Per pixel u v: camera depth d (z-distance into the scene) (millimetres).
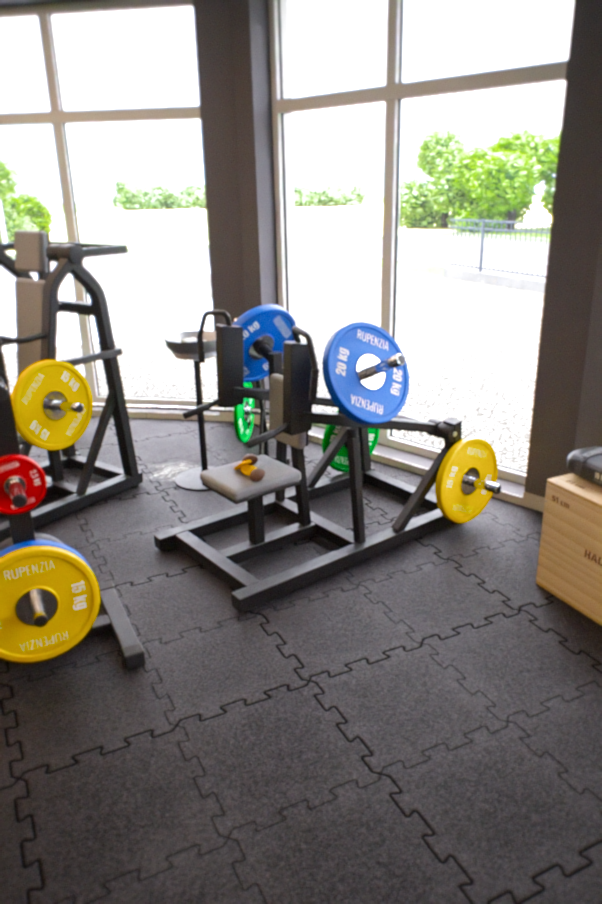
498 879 1857
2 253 3985
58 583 2627
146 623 2981
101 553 3564
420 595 3148
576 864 1895
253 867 1902
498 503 4044
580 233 3391
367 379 3038
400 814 2054
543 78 3476
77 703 2522
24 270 3869
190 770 2222
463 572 3329
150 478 4483
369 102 4227
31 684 2624
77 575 2651
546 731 2355
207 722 2421
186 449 4974
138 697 2546
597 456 2976
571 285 3488
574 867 1887
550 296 3577
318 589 3210
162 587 3249
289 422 3034
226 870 1895
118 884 1862
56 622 2663
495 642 2816
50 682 2633
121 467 4670
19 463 2481
